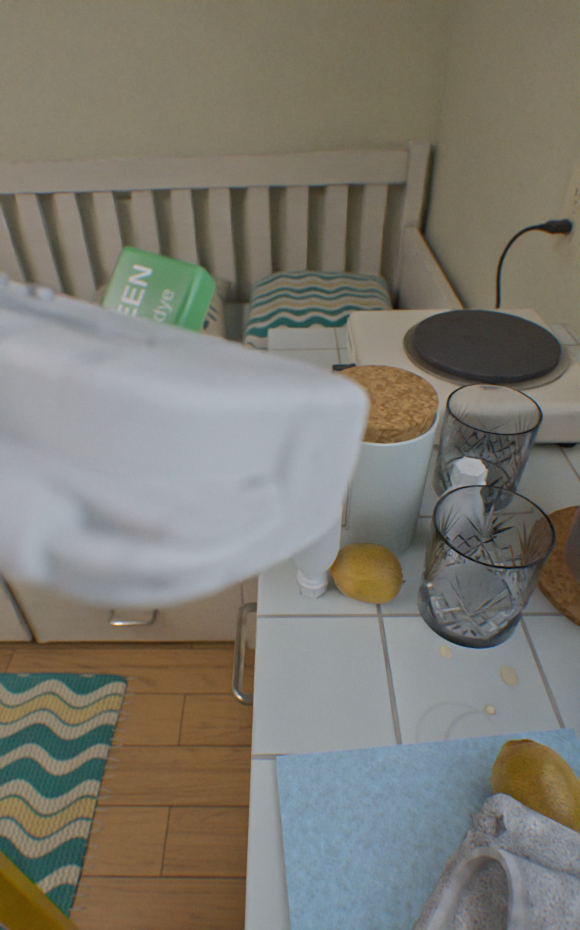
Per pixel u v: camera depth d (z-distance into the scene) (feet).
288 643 1.400
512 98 3.389
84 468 0.238
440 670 1.332
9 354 0.246
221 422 0.254
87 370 0.235
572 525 1.521
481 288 3.975
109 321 0.388
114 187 5.209
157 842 3.569
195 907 3.309
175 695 4.321
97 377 0.233
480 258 3.985
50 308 0.382
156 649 4.631
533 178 3.119
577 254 2.652
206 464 0.256
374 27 4.573
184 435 0.244
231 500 0.243
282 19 4.550
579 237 2.611
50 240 5.698
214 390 0.251
